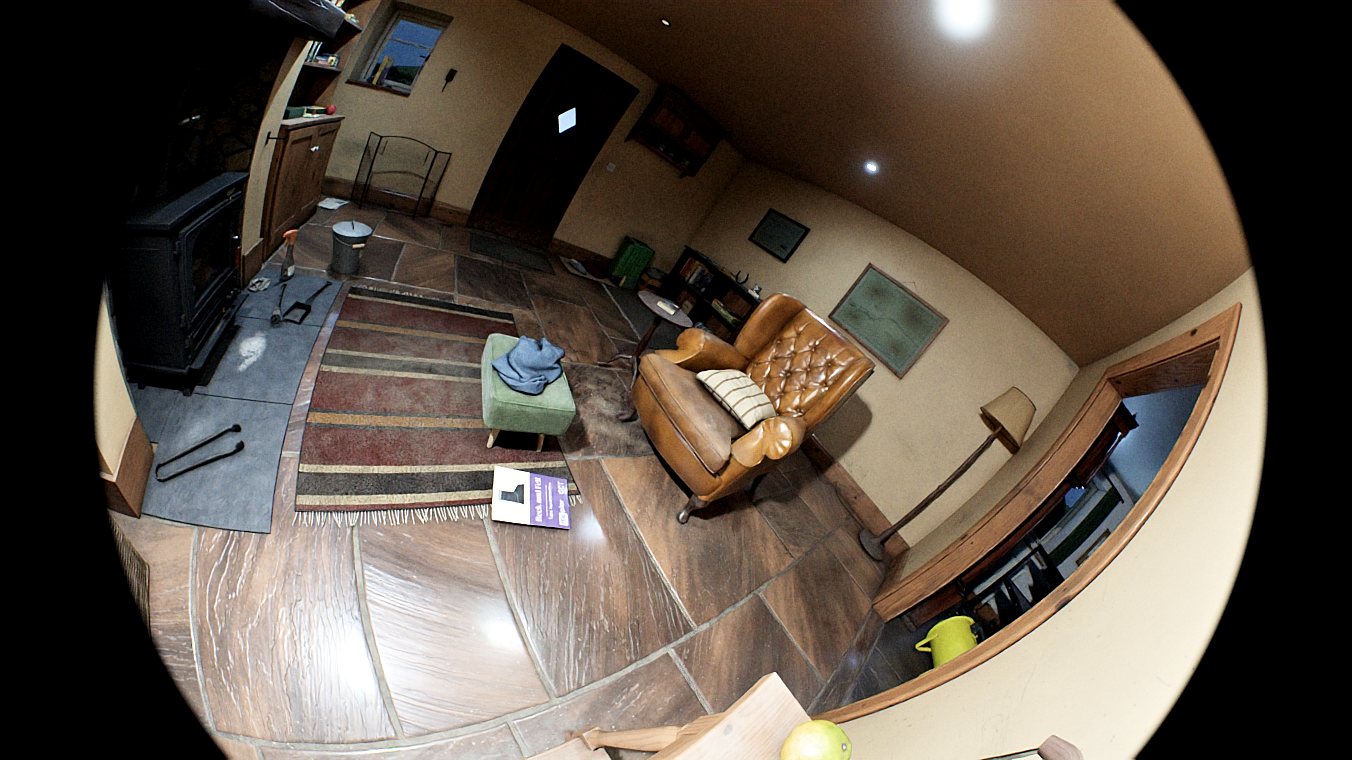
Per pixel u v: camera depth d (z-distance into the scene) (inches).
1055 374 61.20
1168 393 19.01
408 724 13.93
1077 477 41.48
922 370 92.67
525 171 105.06
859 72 39.09
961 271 83.31
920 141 46.66
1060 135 16.79
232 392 19.18
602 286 136.78
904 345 96.80
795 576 61.84
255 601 10.41
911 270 95.58
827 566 70.26
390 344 47.08
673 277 159.51
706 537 58.48
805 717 10.40
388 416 38.05
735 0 34.79
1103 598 9.57
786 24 36.20
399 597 23.53
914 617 64.40
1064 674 7.83
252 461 18.32
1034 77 12.97
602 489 54.23
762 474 72.09
